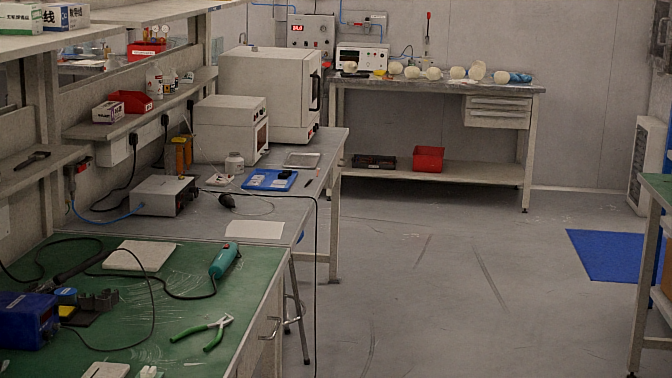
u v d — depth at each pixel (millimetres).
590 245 5044
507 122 5511
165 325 1913
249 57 3656
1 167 2117
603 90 6056
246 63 3664
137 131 3066
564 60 6031
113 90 2953
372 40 6141
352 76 5572
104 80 2865
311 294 4181
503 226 5359
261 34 6218
